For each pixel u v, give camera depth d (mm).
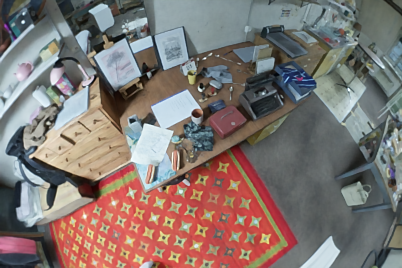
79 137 892
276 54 1398
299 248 1219
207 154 944
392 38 1223
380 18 1191
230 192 1536
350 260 996
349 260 1001
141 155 935
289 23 1526
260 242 1291
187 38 1185
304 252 1188
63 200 1056
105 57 818
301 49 1323
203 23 1117
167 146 964
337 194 1457
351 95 2267
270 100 1122
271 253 1225
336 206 1389
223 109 1004
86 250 1143
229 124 954
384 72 2125
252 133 1009
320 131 1863
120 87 1054
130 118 938
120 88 1058
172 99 1126
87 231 1258
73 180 1114
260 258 1209
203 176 1610
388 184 744
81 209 1369
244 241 1305
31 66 458
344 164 1632
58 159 871
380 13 1074
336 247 1142
